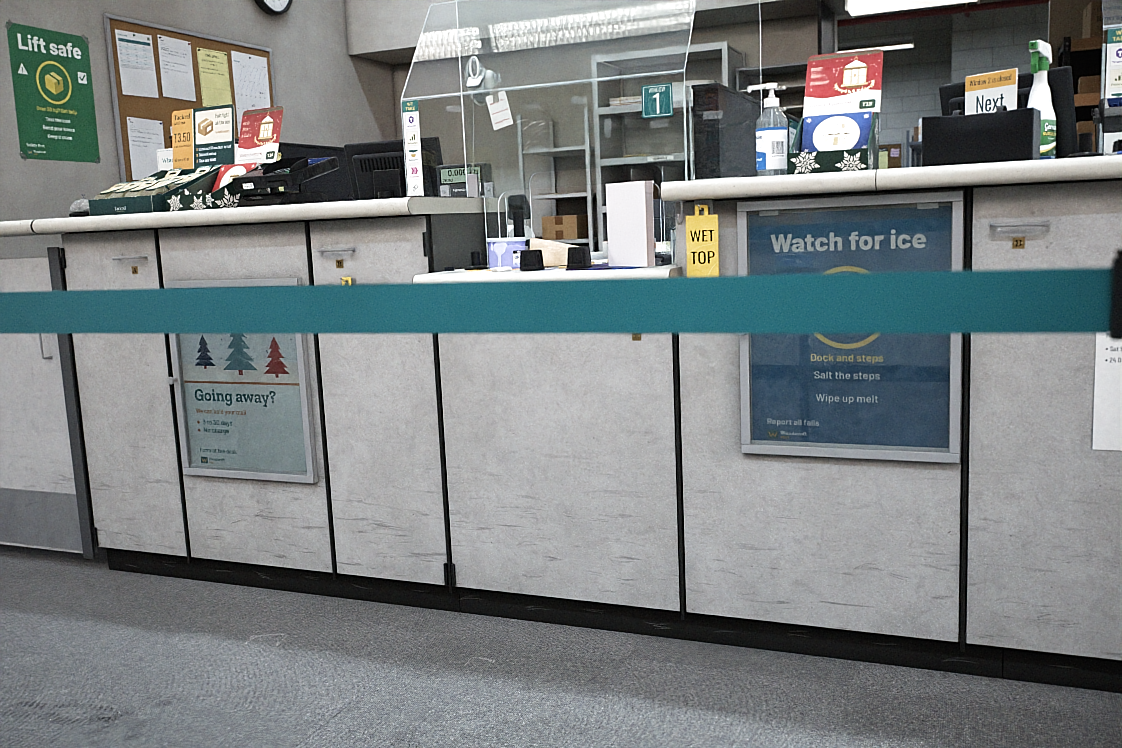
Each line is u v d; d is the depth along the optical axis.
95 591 2.958
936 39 12.923
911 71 13.094
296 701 2.206
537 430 2.453
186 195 2.745
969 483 2.087
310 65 5.775
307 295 0.974
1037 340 1.996
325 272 2.621
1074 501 2.015
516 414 2.469
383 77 6.483
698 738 1.973
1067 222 1.945
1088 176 1.847
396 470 2.630
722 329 0.821
